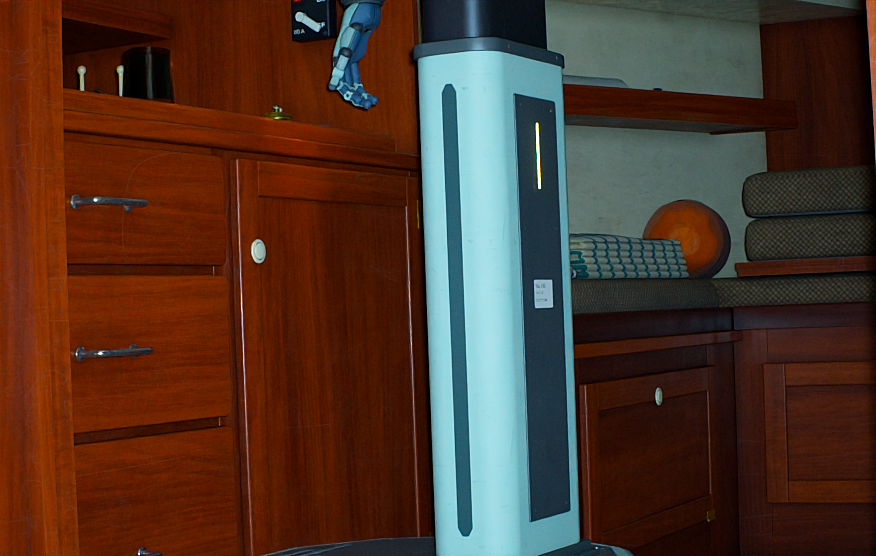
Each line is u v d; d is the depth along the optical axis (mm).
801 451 3457
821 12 4233
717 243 3710
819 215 3519
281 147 2345
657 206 4161
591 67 4050
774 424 3479
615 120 3927
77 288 1937
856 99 4289
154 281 2069
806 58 4351
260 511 2257
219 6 2912
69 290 1924
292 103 2841
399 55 2745
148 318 2055
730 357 3518
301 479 2361
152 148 2107
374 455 2544
